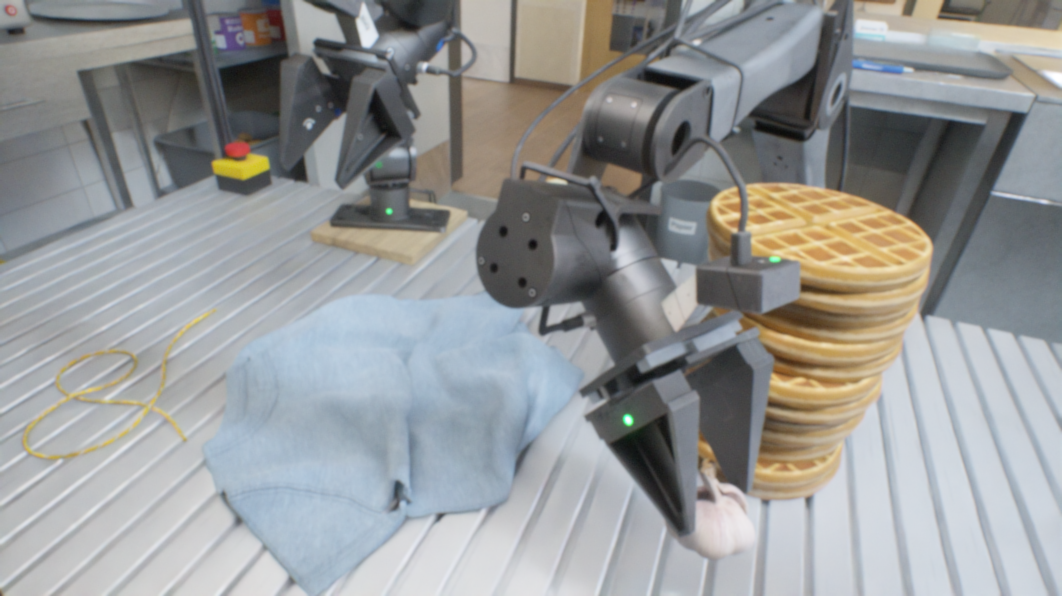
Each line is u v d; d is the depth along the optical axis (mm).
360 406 630
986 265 1582
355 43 562
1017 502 613
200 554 511
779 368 512
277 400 660
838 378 504
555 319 834
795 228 506
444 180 2928
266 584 491
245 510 528
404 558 517
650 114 369
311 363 696
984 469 637
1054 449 667
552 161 450
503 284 356
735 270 328
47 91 1394
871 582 519
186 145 2260
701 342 376
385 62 541
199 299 832
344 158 543
